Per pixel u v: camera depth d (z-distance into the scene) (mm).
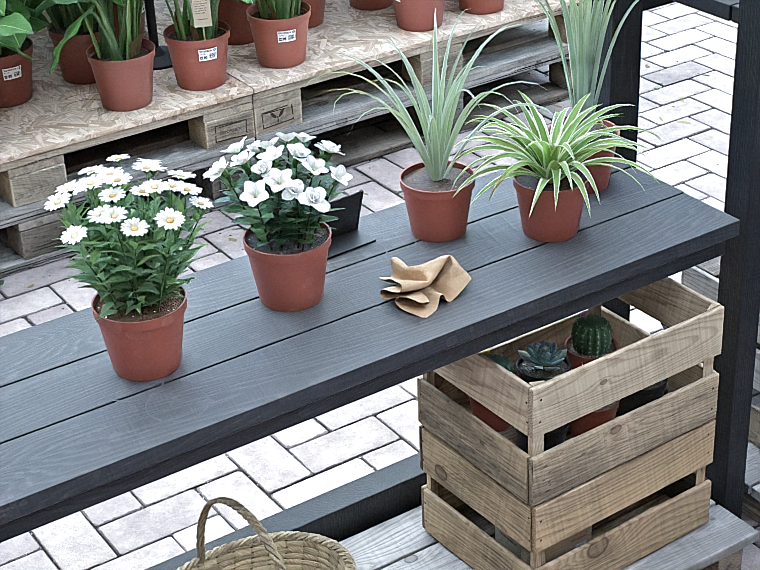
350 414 3281
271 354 2230
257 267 2305
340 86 4481
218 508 3019
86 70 4113
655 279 2504
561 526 2507
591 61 2554
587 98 2582
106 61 3878
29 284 3831
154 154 4065
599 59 2540
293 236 2277
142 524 2984
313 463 3134
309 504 2767
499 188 2670
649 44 5087
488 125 2551
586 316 2690
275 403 2130
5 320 3683
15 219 3833
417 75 4386
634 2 2532
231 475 3111
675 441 2604
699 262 2549
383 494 2798
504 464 2473
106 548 2926
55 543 2943
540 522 2471
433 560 2698
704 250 2544
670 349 2497
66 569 2876
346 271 2435
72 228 2039
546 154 2432
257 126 4128
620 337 2778
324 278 2347
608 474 2529
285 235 2275
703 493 2710
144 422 2092
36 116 3961
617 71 2710
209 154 4074
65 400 2146
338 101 4327
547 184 2469
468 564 2675
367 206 4133
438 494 2751
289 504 3019
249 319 2318
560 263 2430
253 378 2176
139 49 3961
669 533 2695
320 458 3148
